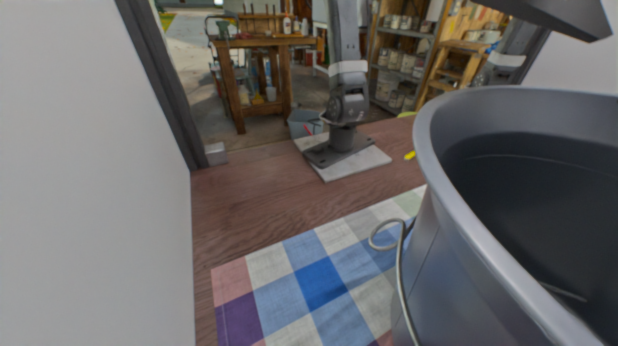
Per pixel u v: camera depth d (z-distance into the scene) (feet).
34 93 0.362
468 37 6.380
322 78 13.351
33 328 0.262
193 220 1.153
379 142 1.873
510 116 0.688
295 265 0.969
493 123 0.684
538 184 0.785
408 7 8.785
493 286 0.249
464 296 0.334
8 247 0.260
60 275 0.316
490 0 0.585
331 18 1.250
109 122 0.583
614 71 2.175
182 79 12.275
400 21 7.745
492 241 0.220
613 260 0.727
